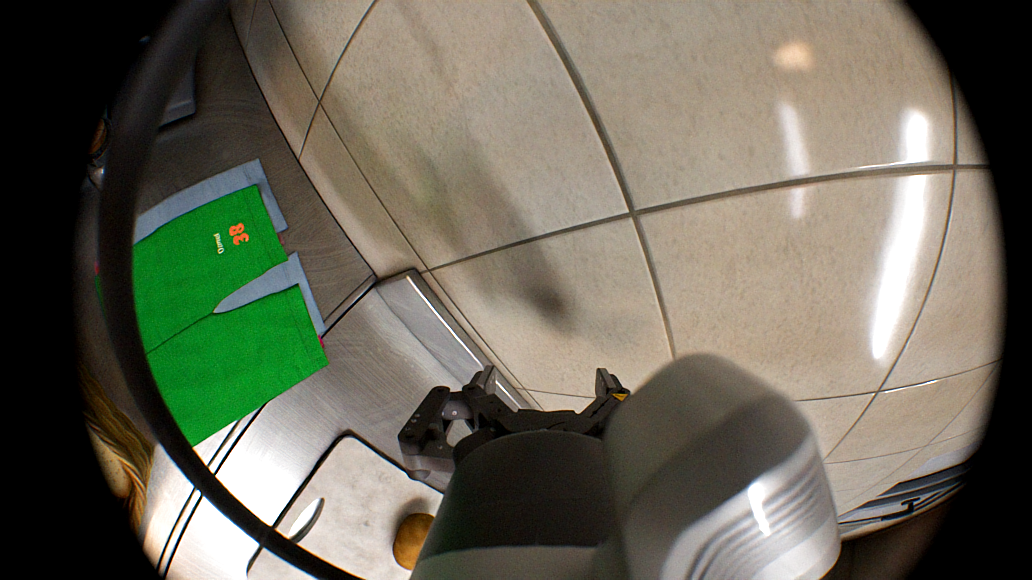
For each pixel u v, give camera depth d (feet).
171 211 0.367
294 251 0.779
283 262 0.738
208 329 0.486
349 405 0.886
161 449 0.246
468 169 0.544
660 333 0.628
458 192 0.598
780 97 0.232
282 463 0.615
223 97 0.454
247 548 0.364
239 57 0.450
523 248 0.633
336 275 0.914
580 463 0.219
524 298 0.753
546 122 0.417
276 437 0.627
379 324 1.047
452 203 0.628
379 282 1.051
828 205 0.280
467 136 0.490
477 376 0.622
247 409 0.560
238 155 0.567
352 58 0.427
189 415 0.373
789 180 0.297
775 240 0.367
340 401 0.860
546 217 0.551
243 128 0.562
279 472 0.595
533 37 0.320
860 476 0.621
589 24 0.280
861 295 0.315
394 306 1.057
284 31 0.387
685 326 0.581
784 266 0.384
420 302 0.920
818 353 0.441
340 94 0.512
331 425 0.809
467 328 1.013
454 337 0.986
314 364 0.797
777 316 0.449
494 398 0.460
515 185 0.528
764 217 0.355
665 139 0.358
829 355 0.426
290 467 0.635
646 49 0.278
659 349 0.666
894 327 0.288
